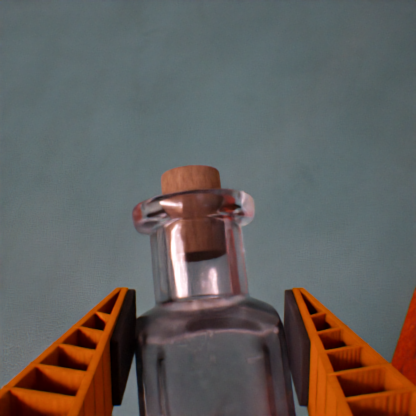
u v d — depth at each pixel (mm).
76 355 130
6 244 378
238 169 386
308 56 433
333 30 445
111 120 424
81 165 405
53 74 459
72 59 465
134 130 416
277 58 436
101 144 413
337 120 397
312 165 380
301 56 434
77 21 490
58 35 484
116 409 311
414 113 392
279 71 429
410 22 439
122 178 394
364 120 394
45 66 465
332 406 113
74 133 422
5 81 462
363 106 401
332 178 372
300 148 388
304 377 139
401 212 353
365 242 345
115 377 139
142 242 365
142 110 426
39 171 407
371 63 421
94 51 467
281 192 372
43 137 424
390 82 409
